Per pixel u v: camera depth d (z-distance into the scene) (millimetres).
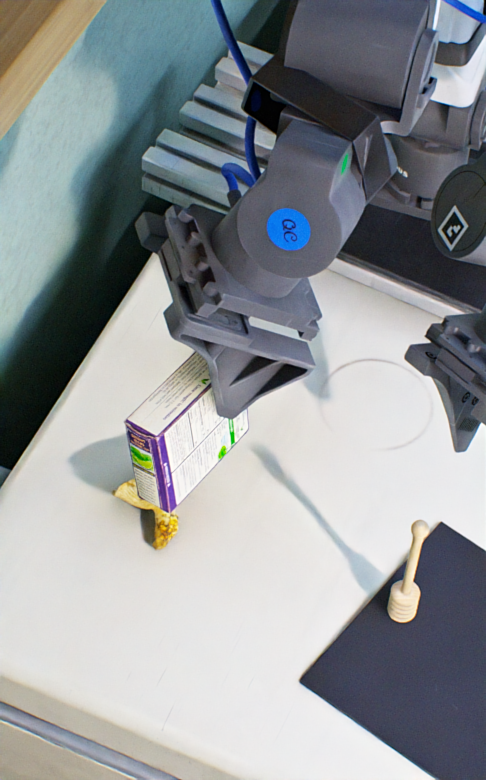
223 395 1140
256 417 1433
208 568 1349
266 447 1417
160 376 1453
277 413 1437
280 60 1012
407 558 1362
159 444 1124
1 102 491
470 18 1301
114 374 1452
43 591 1331
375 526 1378
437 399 1452
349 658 1305
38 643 1305
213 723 1274
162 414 1132
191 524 1371
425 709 1283
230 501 1385
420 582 1346
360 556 1361
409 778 1256
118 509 1376
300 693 1291
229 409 1153
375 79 996
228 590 1338
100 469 1397
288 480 1399
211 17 1754
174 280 1068
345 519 1380
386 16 991
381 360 1472
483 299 1455
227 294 1058
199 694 1287
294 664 1304
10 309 1533
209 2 1732
